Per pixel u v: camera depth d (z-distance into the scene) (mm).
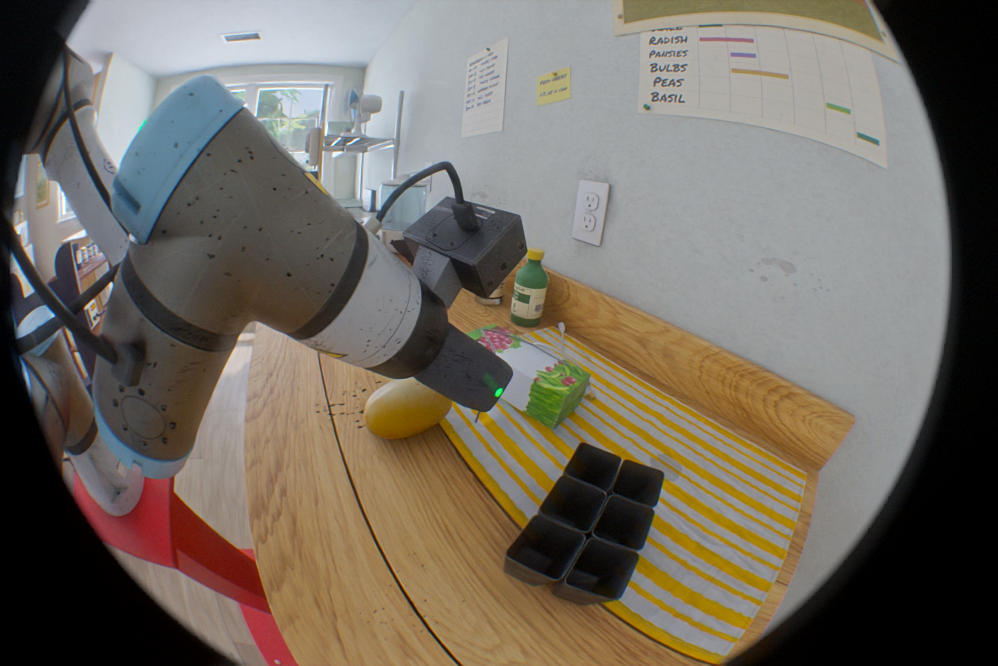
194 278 58
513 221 170
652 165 401
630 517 150
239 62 1515
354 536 149
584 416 317
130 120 856
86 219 52
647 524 131
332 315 102
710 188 326
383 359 132
